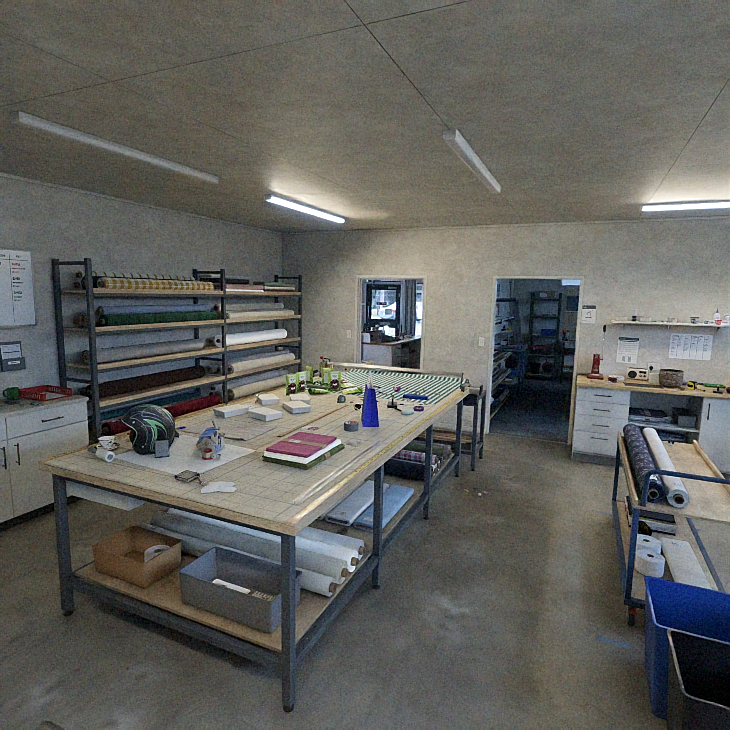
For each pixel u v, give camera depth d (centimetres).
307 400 398.8
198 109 241.5
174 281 499.3
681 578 281.1
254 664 239.2
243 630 228.5
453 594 298.3
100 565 271.3
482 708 216.4
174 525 308.5
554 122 249.7
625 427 383.3
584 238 571.6
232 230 636.3
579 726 208.3
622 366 570.6
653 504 263.2
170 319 495.6
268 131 272.7
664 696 210.4
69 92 223.7
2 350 393.7
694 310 535.2
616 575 322.3
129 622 267.5
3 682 225.3
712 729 162.2
